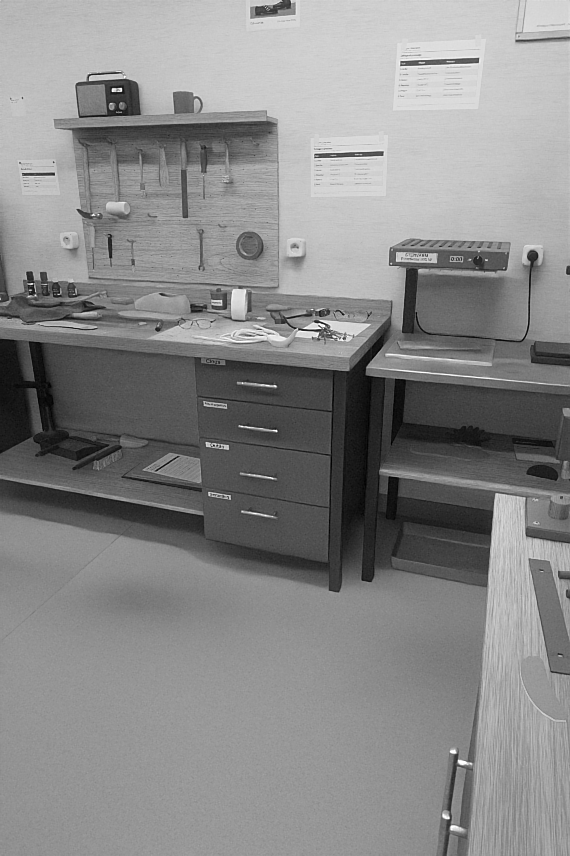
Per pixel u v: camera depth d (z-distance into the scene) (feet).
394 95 7.245
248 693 5.934
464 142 7.179
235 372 6.816
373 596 7.331
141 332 7.180
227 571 7.807
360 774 5.116
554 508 3.296
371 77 7.260
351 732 5.510
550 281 7.394
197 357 6.908
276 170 7.940
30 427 10.981
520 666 2.385
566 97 6.704
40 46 8.458
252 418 6.950
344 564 7.949
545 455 7.446
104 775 5.108
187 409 9.747
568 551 3.131
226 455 7.241
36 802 4.883
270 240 8.289
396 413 8.407
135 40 8.008
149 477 8.692
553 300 7.456
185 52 7.855
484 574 7.407
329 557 7.262
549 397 7.868
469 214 7.430
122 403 10.126
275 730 5.531
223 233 8.472
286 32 7.390
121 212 8.656
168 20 7.786
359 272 8.107
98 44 8.185
